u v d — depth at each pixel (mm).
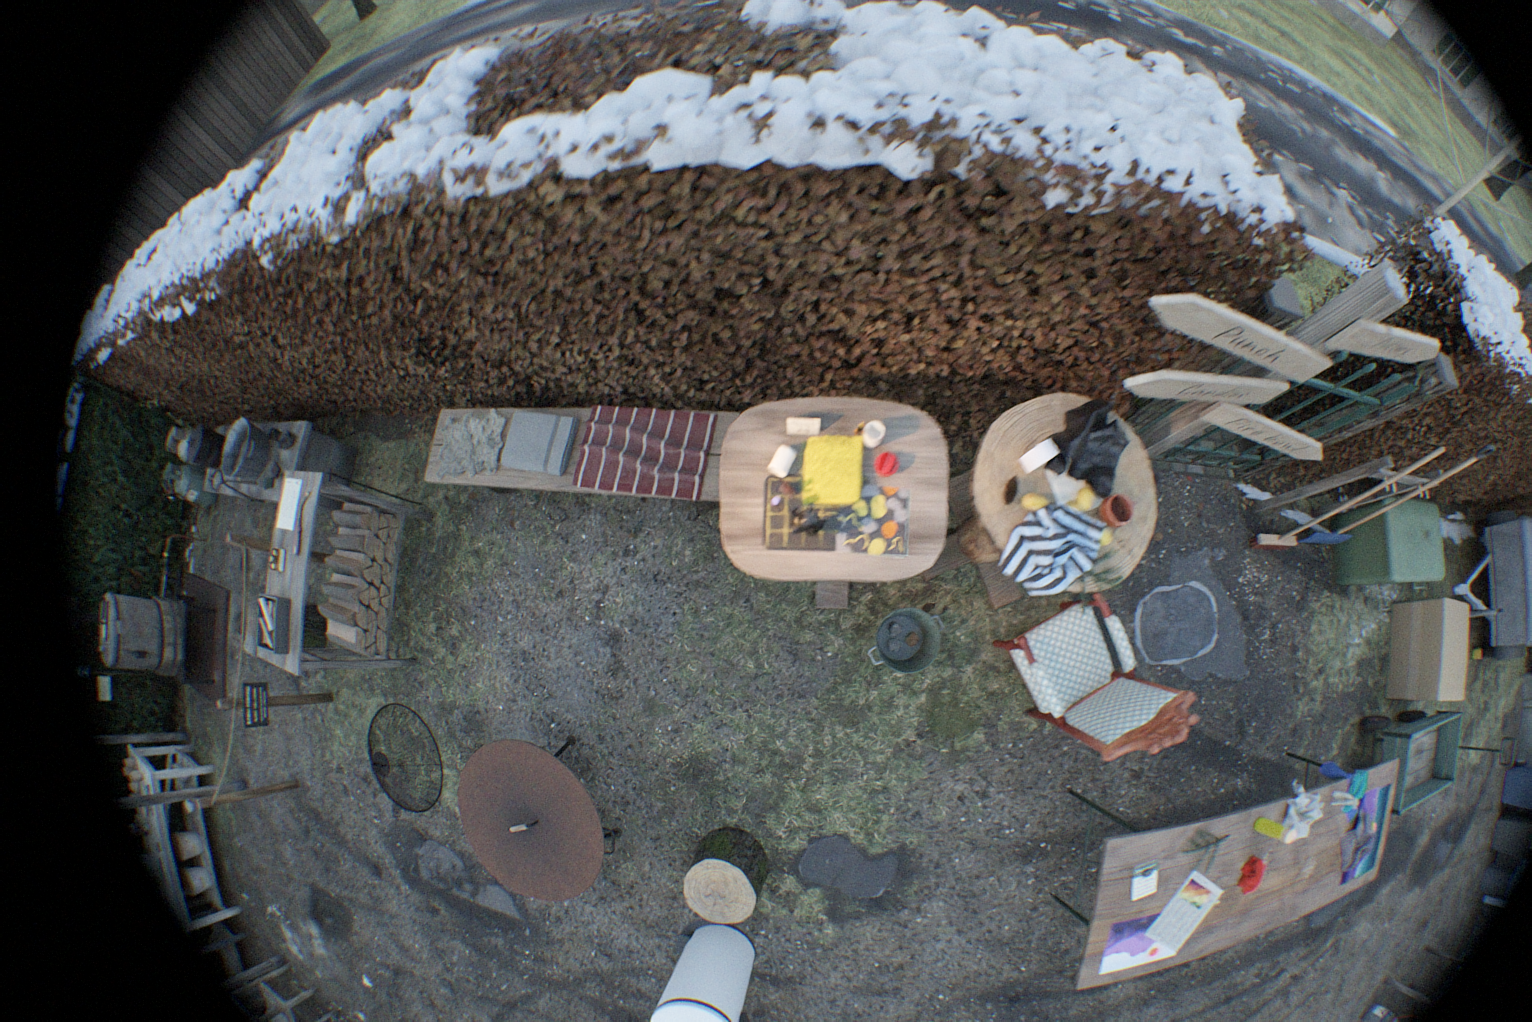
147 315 940
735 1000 1537
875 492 1483
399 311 1429
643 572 2424
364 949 1792
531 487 2044
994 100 936
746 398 2141
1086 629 2099
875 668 2341
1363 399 1429
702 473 2047
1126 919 1393
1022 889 2091
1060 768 2231
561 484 2046
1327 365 896
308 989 1565
